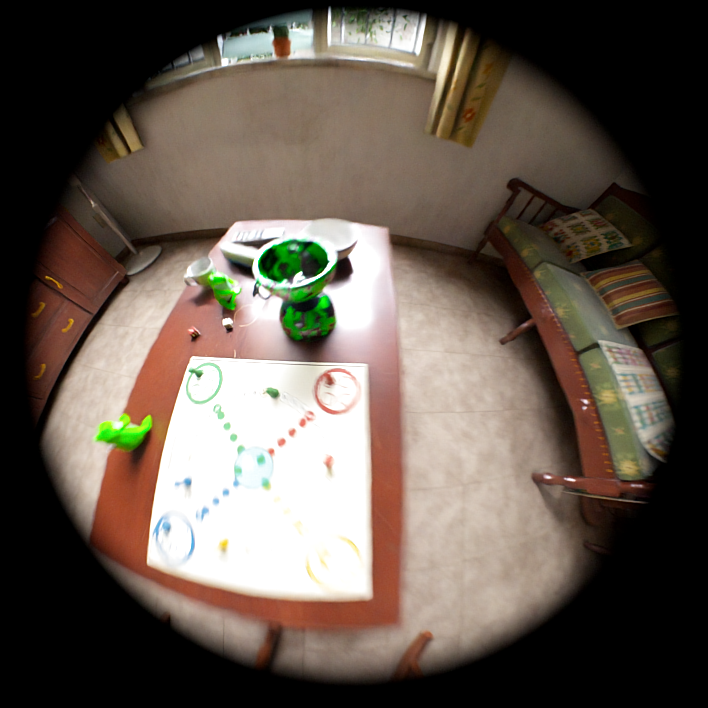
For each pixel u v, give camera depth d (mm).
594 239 574
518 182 675
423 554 464
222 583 143
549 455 634
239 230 502
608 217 551
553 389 805
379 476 240
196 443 227
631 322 430
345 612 146
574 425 707
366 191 948
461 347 878
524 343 938
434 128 548
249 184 885
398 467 247
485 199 885
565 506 516
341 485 227
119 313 798
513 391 783
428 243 1230
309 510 207
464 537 489
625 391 330
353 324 360
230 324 325
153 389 258
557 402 768
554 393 793
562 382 540
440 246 1239
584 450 407
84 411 515
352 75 457
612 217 531
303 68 427
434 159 749
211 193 898
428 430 679
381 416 282
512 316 1034
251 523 189
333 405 279
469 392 767
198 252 1090
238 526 184
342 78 468
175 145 607
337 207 1047
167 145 594
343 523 203
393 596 159
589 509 473
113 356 670
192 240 1164
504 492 565
